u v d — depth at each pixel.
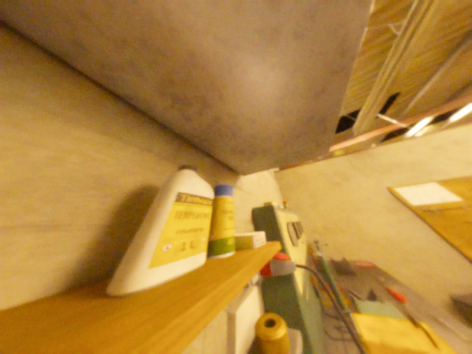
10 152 0.134
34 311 0.093
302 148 0.500
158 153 0.298
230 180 0.588
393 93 3.106
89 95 0.221
